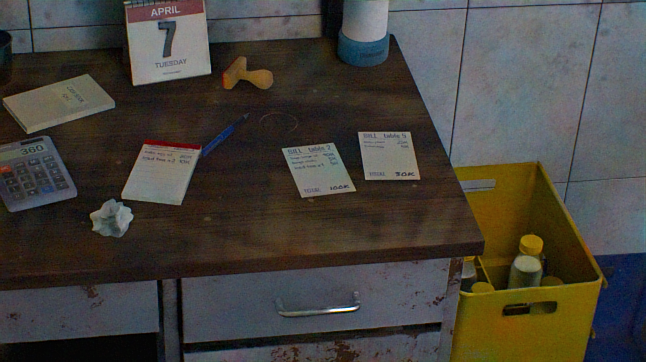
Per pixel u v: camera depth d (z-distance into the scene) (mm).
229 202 1720
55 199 1701
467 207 1729
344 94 1965
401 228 1684
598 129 2341
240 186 1751
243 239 1653
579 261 2134
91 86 1937
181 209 1702
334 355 1785
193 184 1751
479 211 2366
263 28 2096
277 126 1882
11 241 1631
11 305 1635
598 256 2476
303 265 1642
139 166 1769
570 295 2042
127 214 1647
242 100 1940
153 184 1735
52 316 1657
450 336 1826
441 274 1724
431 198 1743
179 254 1622
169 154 1797
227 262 1618
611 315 2581
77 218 1677
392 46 2098
